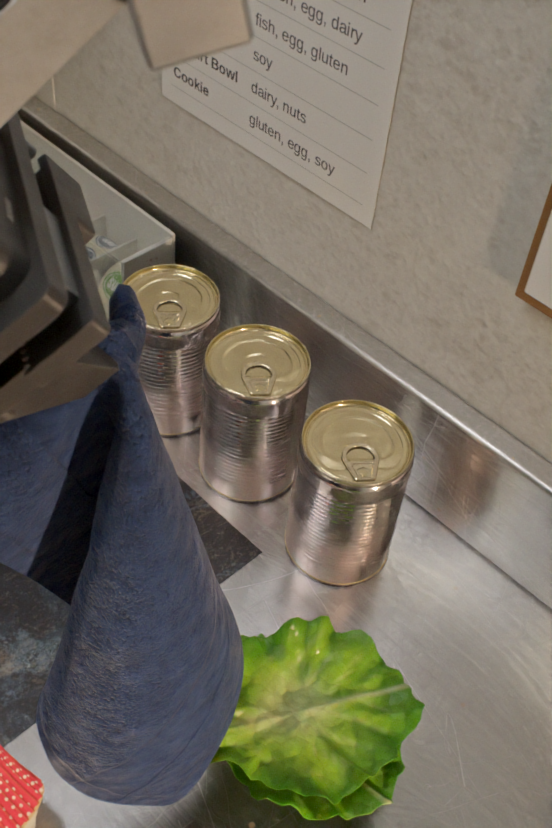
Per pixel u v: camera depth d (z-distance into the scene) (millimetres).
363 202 664
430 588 696
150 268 739
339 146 655
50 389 318
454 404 678
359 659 582
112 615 400
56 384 317
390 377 695
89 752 463
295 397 668
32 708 616
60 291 261
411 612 681
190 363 722
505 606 690
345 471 622
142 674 424
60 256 285
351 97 626
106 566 386
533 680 652
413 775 604
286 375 676
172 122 780
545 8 501
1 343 263
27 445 352
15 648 642
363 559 673
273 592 685
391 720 564
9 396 298
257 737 546
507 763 613
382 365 700
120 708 438
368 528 645
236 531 717
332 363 737
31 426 349
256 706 554
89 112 861
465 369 671
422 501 737
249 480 716
